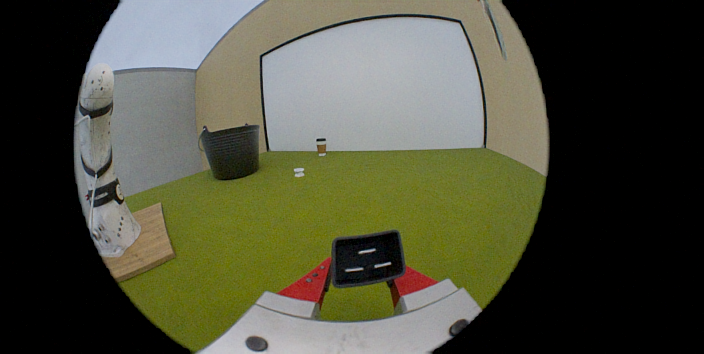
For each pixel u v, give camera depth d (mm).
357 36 727
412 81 639
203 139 477
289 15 976
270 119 1190
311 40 881
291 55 983
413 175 388
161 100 1613
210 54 1827
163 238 124
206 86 1968
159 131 1644
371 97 786
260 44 1200
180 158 2109
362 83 793
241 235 216
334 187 414
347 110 874
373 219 237
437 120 605
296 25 970
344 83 847
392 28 599
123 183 736
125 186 772
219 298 71
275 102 1133
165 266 73
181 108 2096
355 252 52
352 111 860
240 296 86
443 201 209
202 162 2586
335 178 484
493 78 271
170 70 1654
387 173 453
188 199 336
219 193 405
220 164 505
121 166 745
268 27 1114
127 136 915
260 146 1413
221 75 1646
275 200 363
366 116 824
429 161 475
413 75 627
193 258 125
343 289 104
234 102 1538
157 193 330
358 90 815
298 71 982
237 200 362
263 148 1395
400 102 706
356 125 865
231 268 132
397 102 715
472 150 441
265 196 389
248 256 165
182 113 2133
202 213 273
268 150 1239
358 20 675
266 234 225
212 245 172
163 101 1662
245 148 556
